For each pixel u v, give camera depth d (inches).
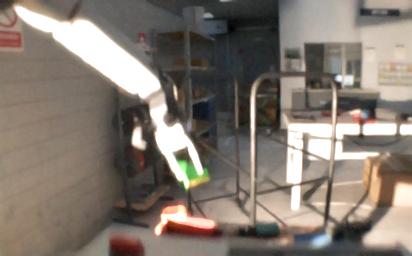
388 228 80.59
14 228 55.49
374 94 191.53
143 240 16.05
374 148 170.45
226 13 309.11
